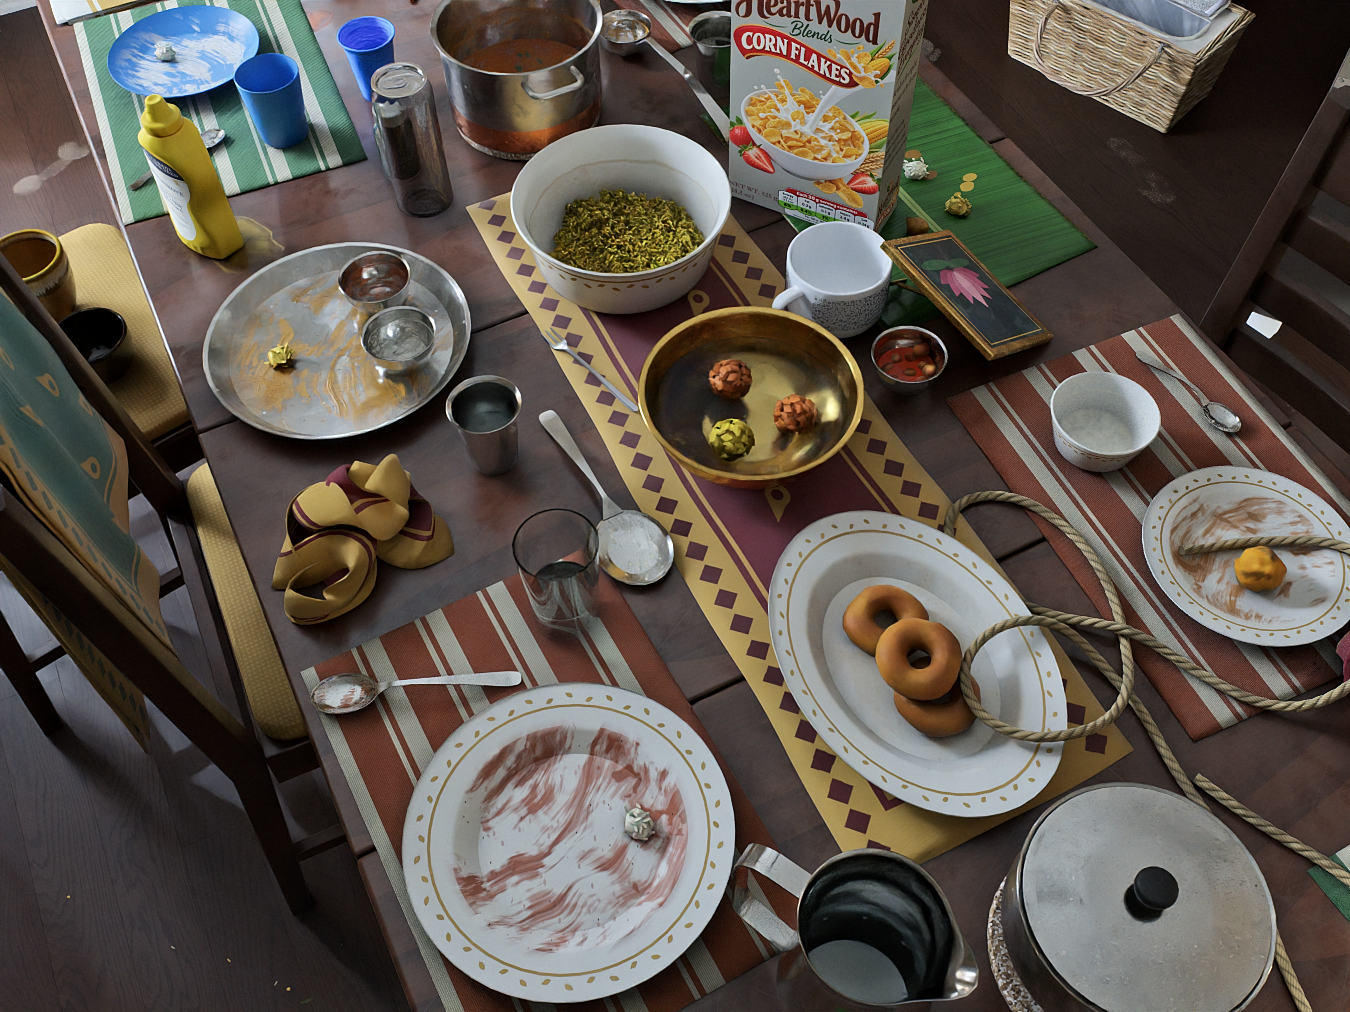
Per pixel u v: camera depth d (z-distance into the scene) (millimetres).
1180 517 1247
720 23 1609
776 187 1488
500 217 1517
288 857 1673
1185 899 920
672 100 1637
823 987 862
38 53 2950
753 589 1222
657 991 1014
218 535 1620
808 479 1295
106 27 1737
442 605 1218
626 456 1314
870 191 1424
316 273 1465
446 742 1111
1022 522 1264
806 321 1323
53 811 1910
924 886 870
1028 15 2780
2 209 2654
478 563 1245
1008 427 1329
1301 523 1242
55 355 1393
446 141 1598
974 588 1193
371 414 1348
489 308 1436
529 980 998
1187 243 2556
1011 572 1231
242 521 1276
